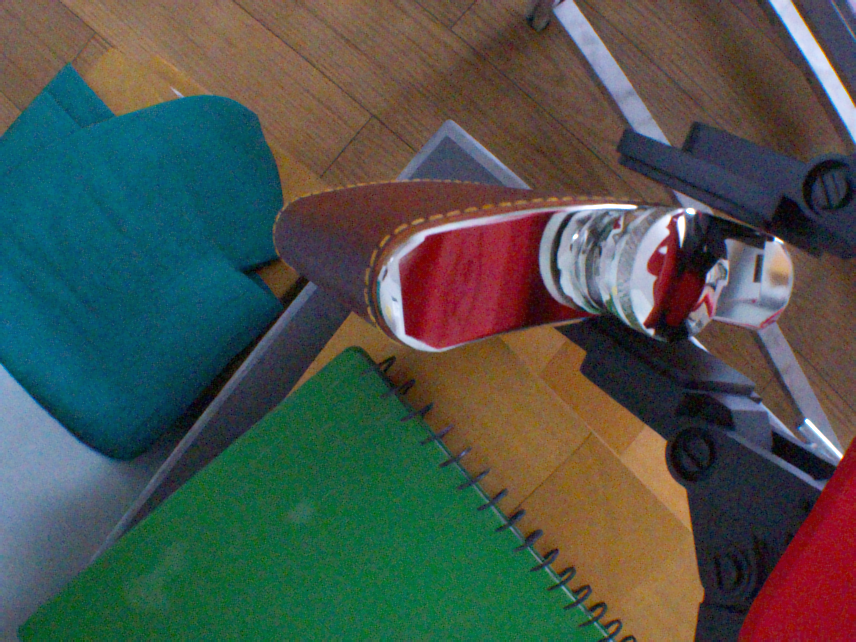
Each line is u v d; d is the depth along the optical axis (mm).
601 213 120
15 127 651
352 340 271
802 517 101
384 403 190
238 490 192
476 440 204
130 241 657
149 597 194
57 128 651
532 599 196
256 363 356
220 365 654
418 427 191
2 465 510
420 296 110
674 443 122
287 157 870
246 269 663
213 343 635
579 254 120
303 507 193
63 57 1106
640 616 210
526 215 114
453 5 1115
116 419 626
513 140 1137
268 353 356
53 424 616
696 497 122
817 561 85
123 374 634
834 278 1169
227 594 195
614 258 113
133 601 194
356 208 142
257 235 661
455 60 1123
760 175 120
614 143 1141
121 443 633
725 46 1129
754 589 111
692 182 123
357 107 1127
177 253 659
